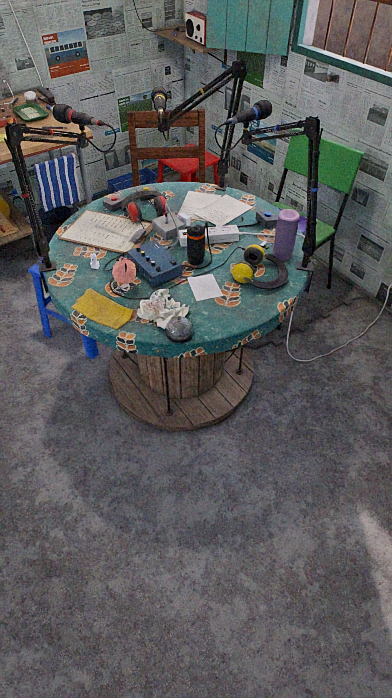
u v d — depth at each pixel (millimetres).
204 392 2108
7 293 2663
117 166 3290
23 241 3012
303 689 1406
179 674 1434
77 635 1507
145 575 1629
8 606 1566
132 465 1918
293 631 1509
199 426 2018
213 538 1714
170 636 1503
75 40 2623
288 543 1699
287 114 2530
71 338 2415
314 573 1629
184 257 1662
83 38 2642
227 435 2011
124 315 1450
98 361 2306
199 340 1383
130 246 1701
